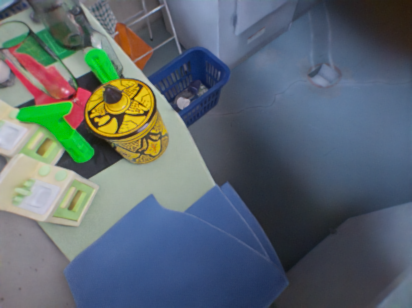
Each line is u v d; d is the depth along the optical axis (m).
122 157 0.482
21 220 0.501
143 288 0.366
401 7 1.749
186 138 0.486
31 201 0.367
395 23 1.701
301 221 1.248
